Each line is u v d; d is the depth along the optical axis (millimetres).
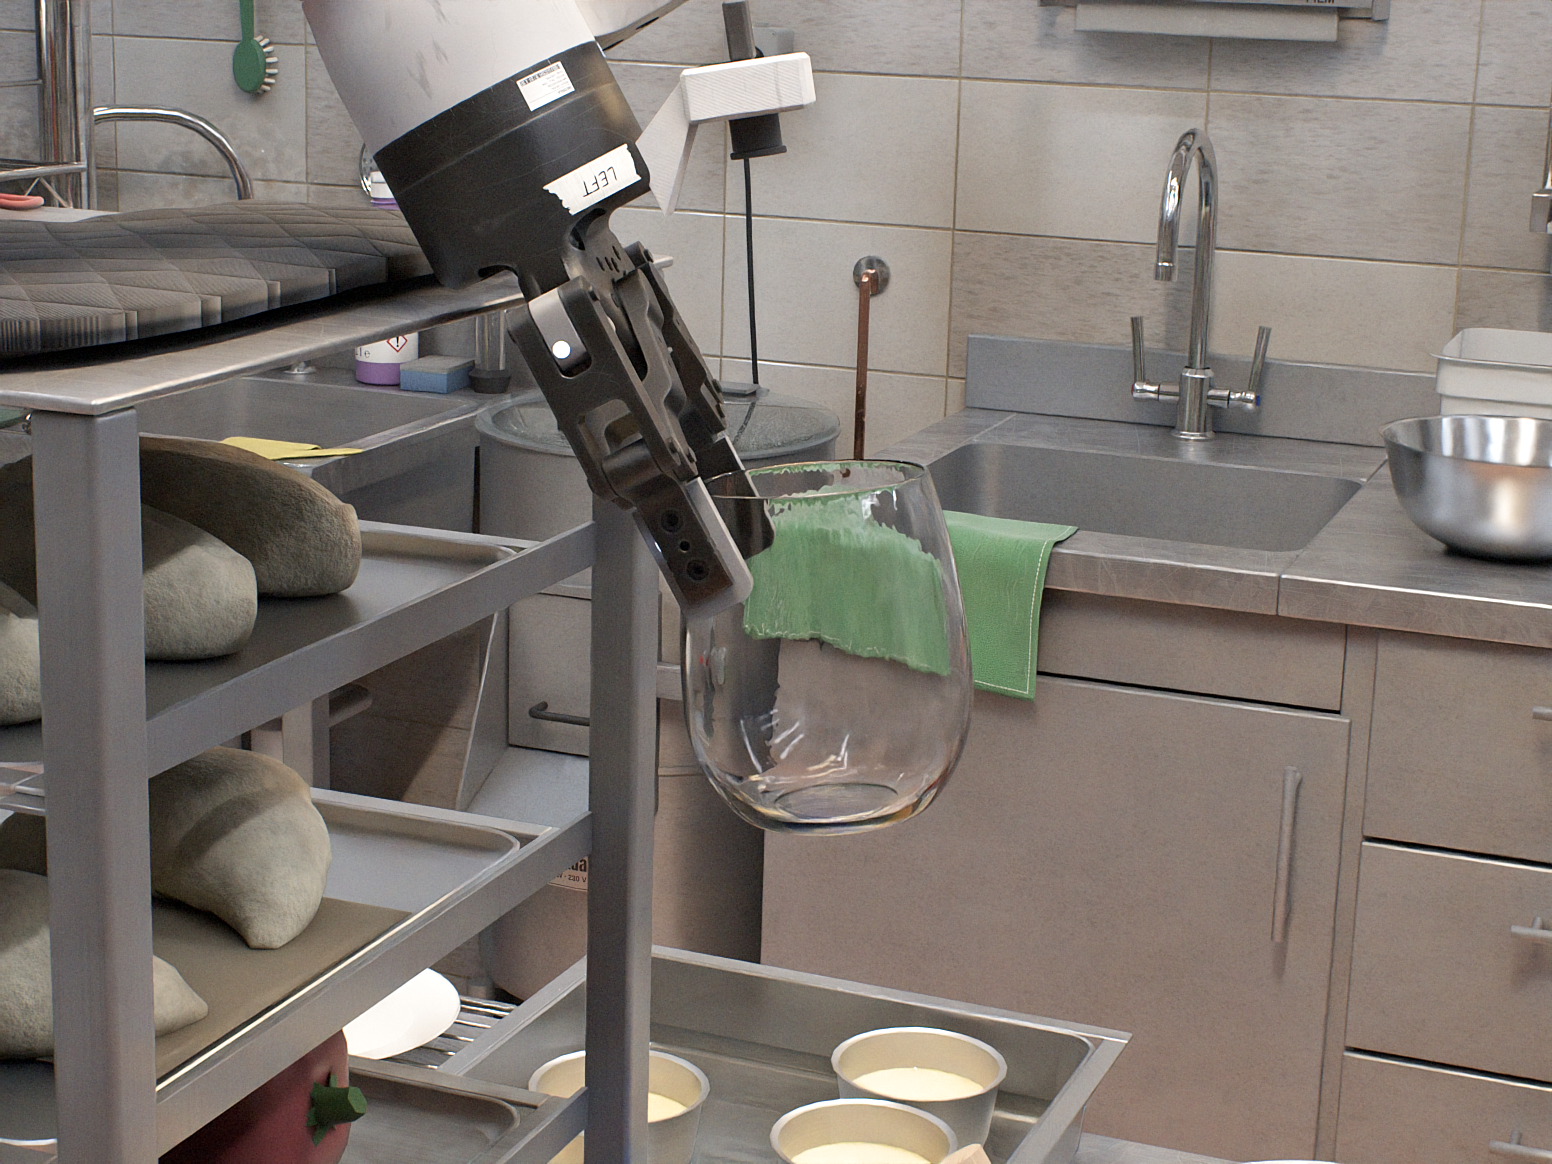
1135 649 2515
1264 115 3032
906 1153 1237
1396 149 2985
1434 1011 2469
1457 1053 2469
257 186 3545
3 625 756
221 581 829
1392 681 2420
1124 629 2515
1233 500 2921
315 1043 809
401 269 820
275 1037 787
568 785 2920
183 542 830
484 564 967
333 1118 936
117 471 652
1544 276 2953
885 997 1355
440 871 977
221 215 858
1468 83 2941
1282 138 3030
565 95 762
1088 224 3134
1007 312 3194
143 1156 697
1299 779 2460
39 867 940
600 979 997
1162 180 3091
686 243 3331
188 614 827
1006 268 3183
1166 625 2499
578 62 769
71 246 780
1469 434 2630
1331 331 3054
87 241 793
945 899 2632
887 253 3235
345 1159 991
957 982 2646
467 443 3230
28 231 818
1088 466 2975
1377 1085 2505
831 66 3212
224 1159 924
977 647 2535
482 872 951
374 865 981
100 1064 681
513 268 764
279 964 880
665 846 2969
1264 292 3074
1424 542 2563
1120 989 2582
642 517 760
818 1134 1239
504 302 829
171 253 776
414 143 763
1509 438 2629
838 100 3218
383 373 3415
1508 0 2907
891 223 3225
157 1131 703
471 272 772
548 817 2881
